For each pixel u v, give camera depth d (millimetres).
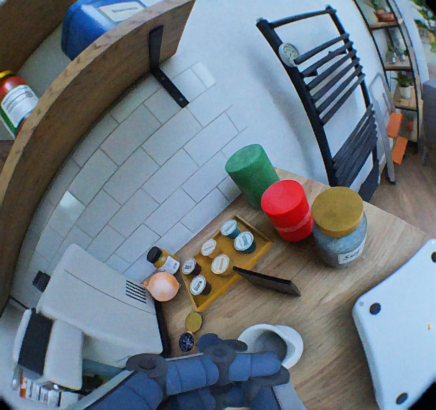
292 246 284
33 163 172
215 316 276
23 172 154
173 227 478
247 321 234
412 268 80
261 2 288
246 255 333
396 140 771
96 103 237
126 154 365
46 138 167
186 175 435
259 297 255
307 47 396
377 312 86
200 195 469
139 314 284
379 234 176
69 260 237
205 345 80
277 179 365
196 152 421
